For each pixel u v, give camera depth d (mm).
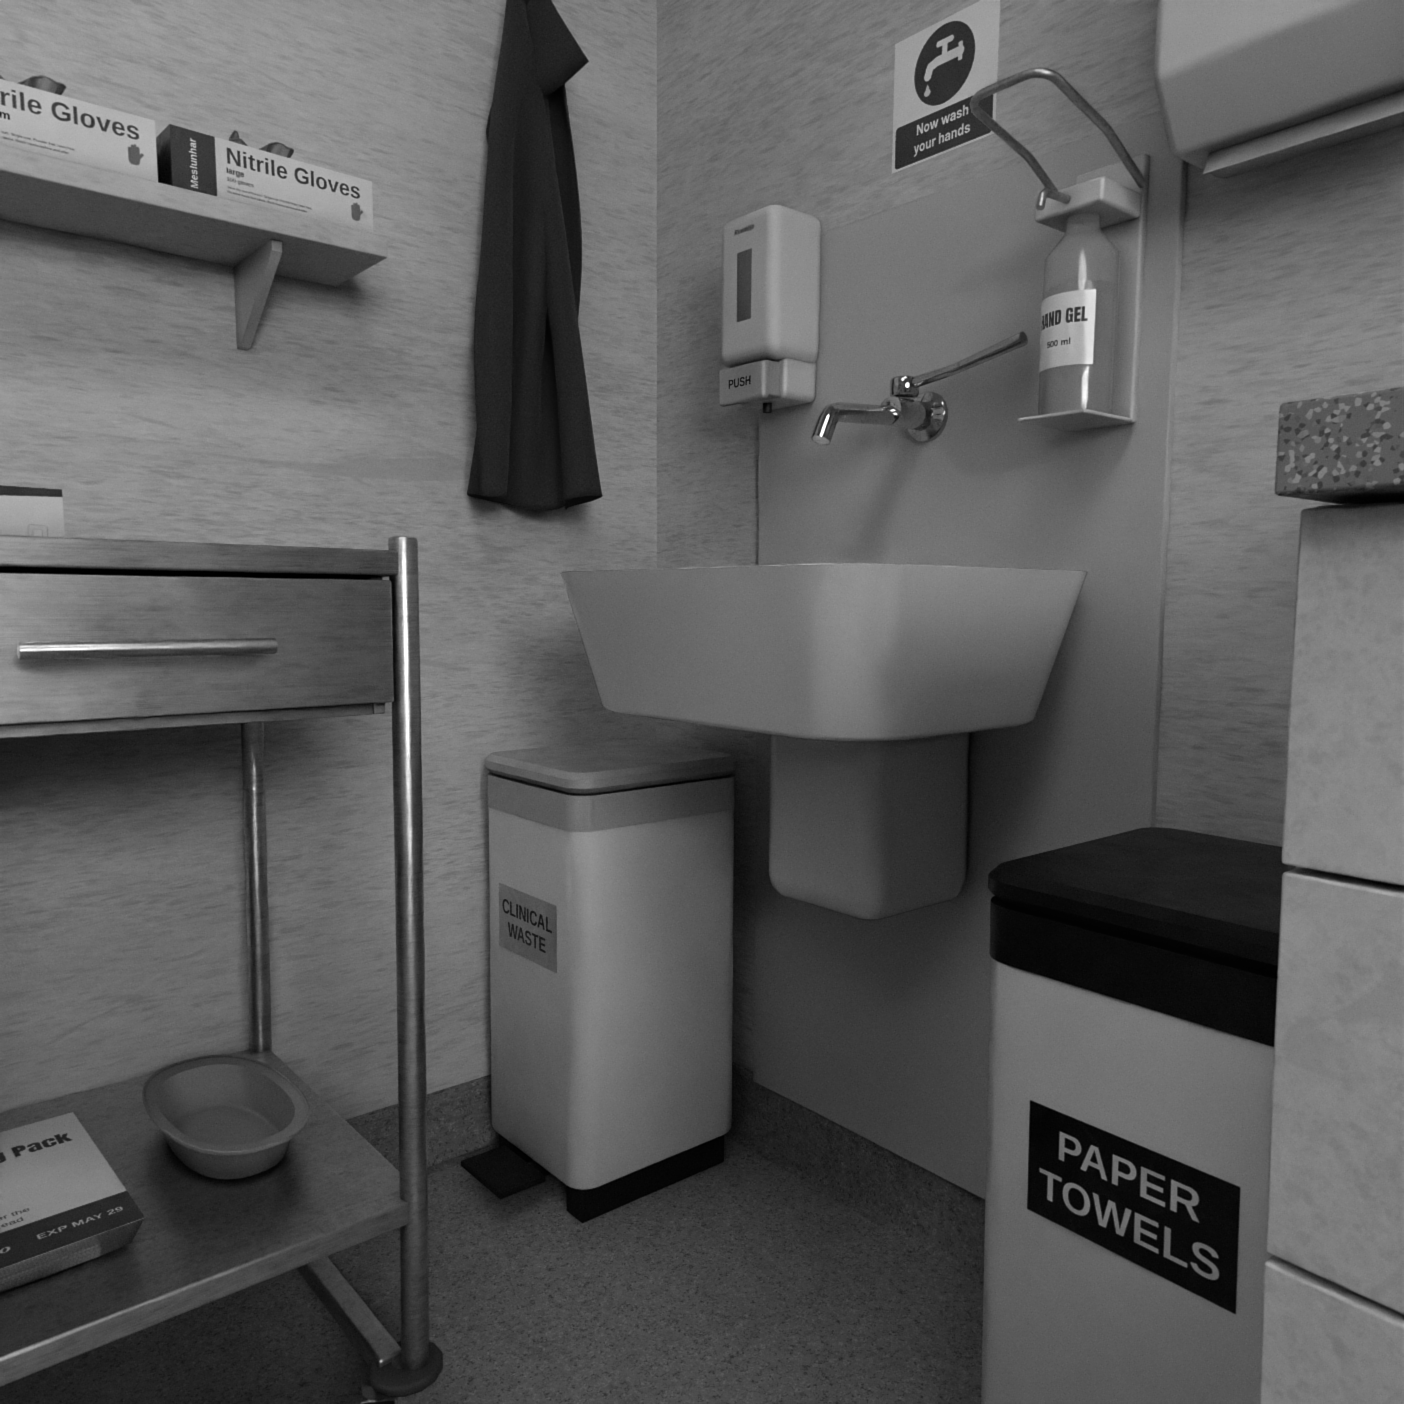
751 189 1545
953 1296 1291
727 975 1545
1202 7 931
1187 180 1075
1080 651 1175
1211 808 1087
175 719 855
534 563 1615
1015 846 1251
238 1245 930
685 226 1660
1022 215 1203
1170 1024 777
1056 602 1087
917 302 1318
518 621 1605
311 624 897
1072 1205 846
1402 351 942
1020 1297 889
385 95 1425
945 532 1303
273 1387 1143
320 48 1369
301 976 1436
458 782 1561
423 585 1505
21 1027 1237
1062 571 1077
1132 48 1111
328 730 1435
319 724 1427
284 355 1366
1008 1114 887
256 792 1294
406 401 1471
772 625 986
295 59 1351
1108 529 1143
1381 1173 462
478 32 1501
